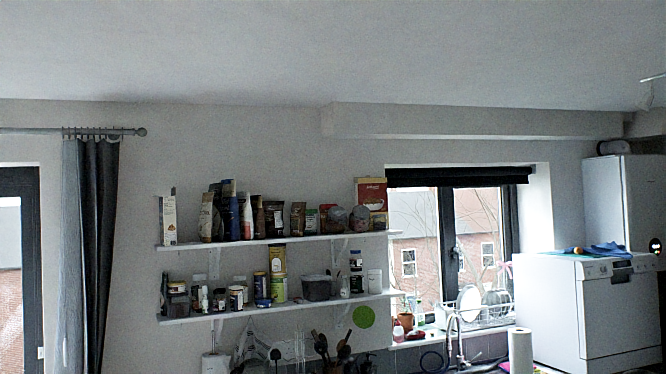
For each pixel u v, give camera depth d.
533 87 2.439
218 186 2.356
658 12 1.475
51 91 2.107
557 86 2.440
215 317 2.273
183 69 1.861
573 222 3.334
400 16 1.418
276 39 1.569
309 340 2.637
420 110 2.748
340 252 2.621
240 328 2.511
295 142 2.660
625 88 2.559
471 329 3.010
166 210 2.222
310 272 2.657
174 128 2.440
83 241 2.248
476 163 3.104
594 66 2.080
